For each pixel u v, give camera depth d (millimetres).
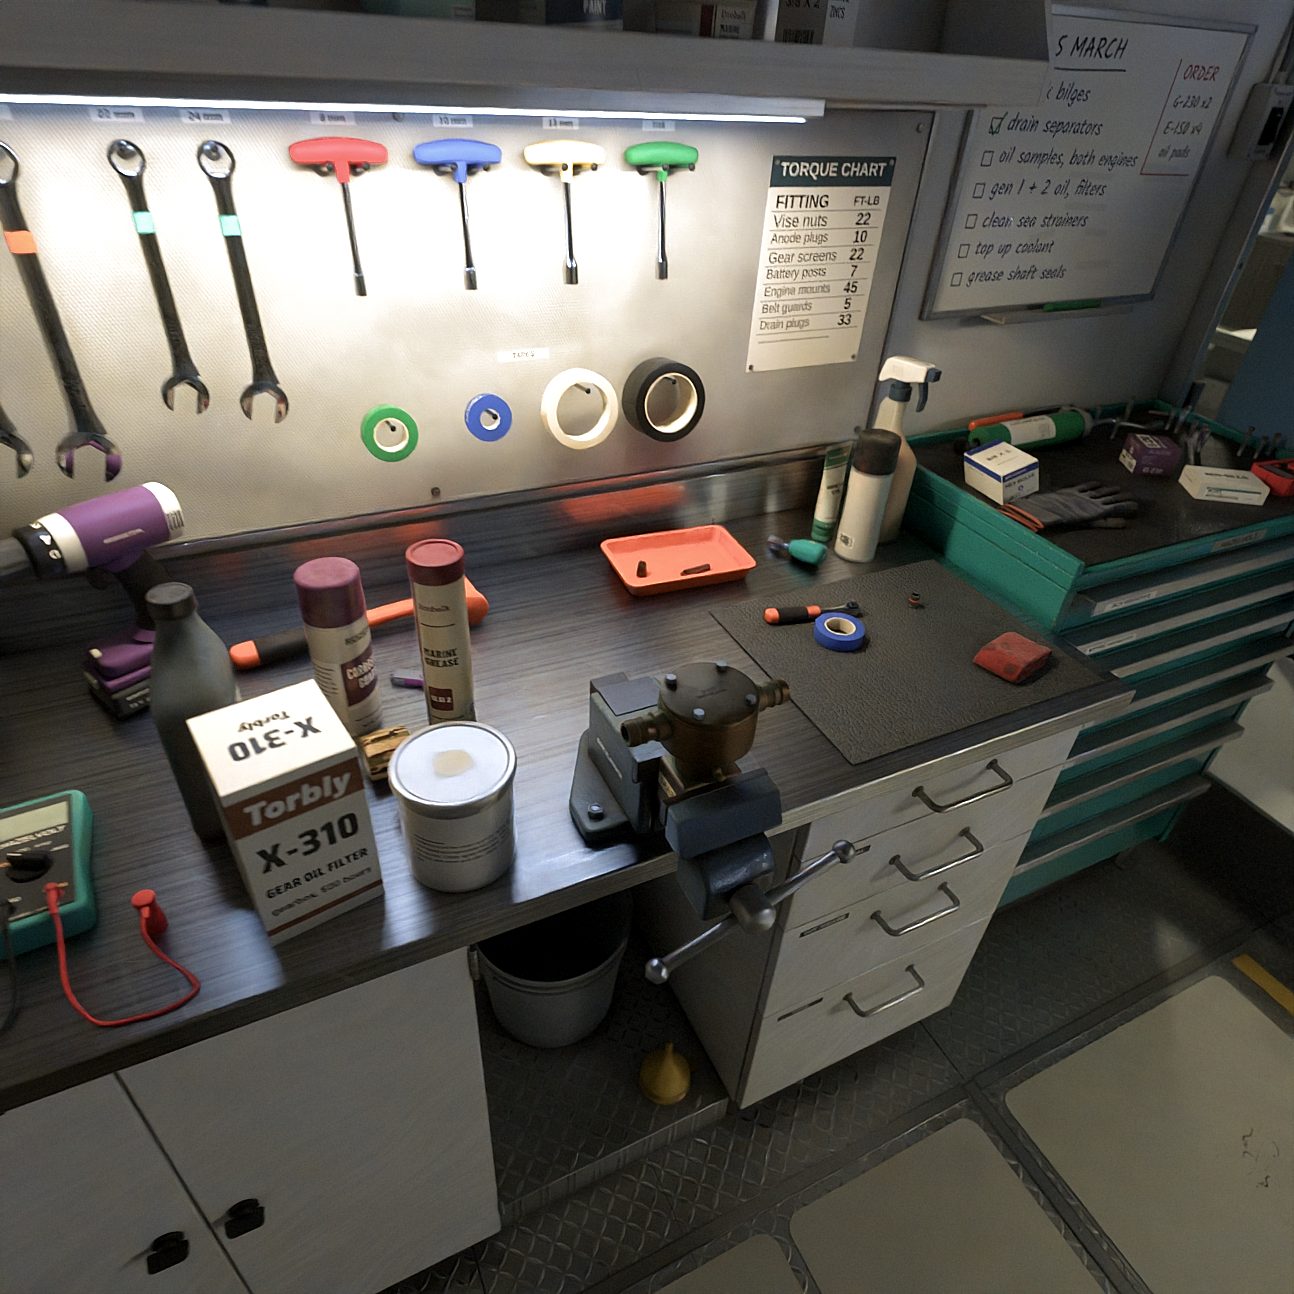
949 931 1420
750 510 1453
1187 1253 1384
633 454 1284
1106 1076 1618
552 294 1095
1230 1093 1605
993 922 1892
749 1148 1478
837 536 1364
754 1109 1532
